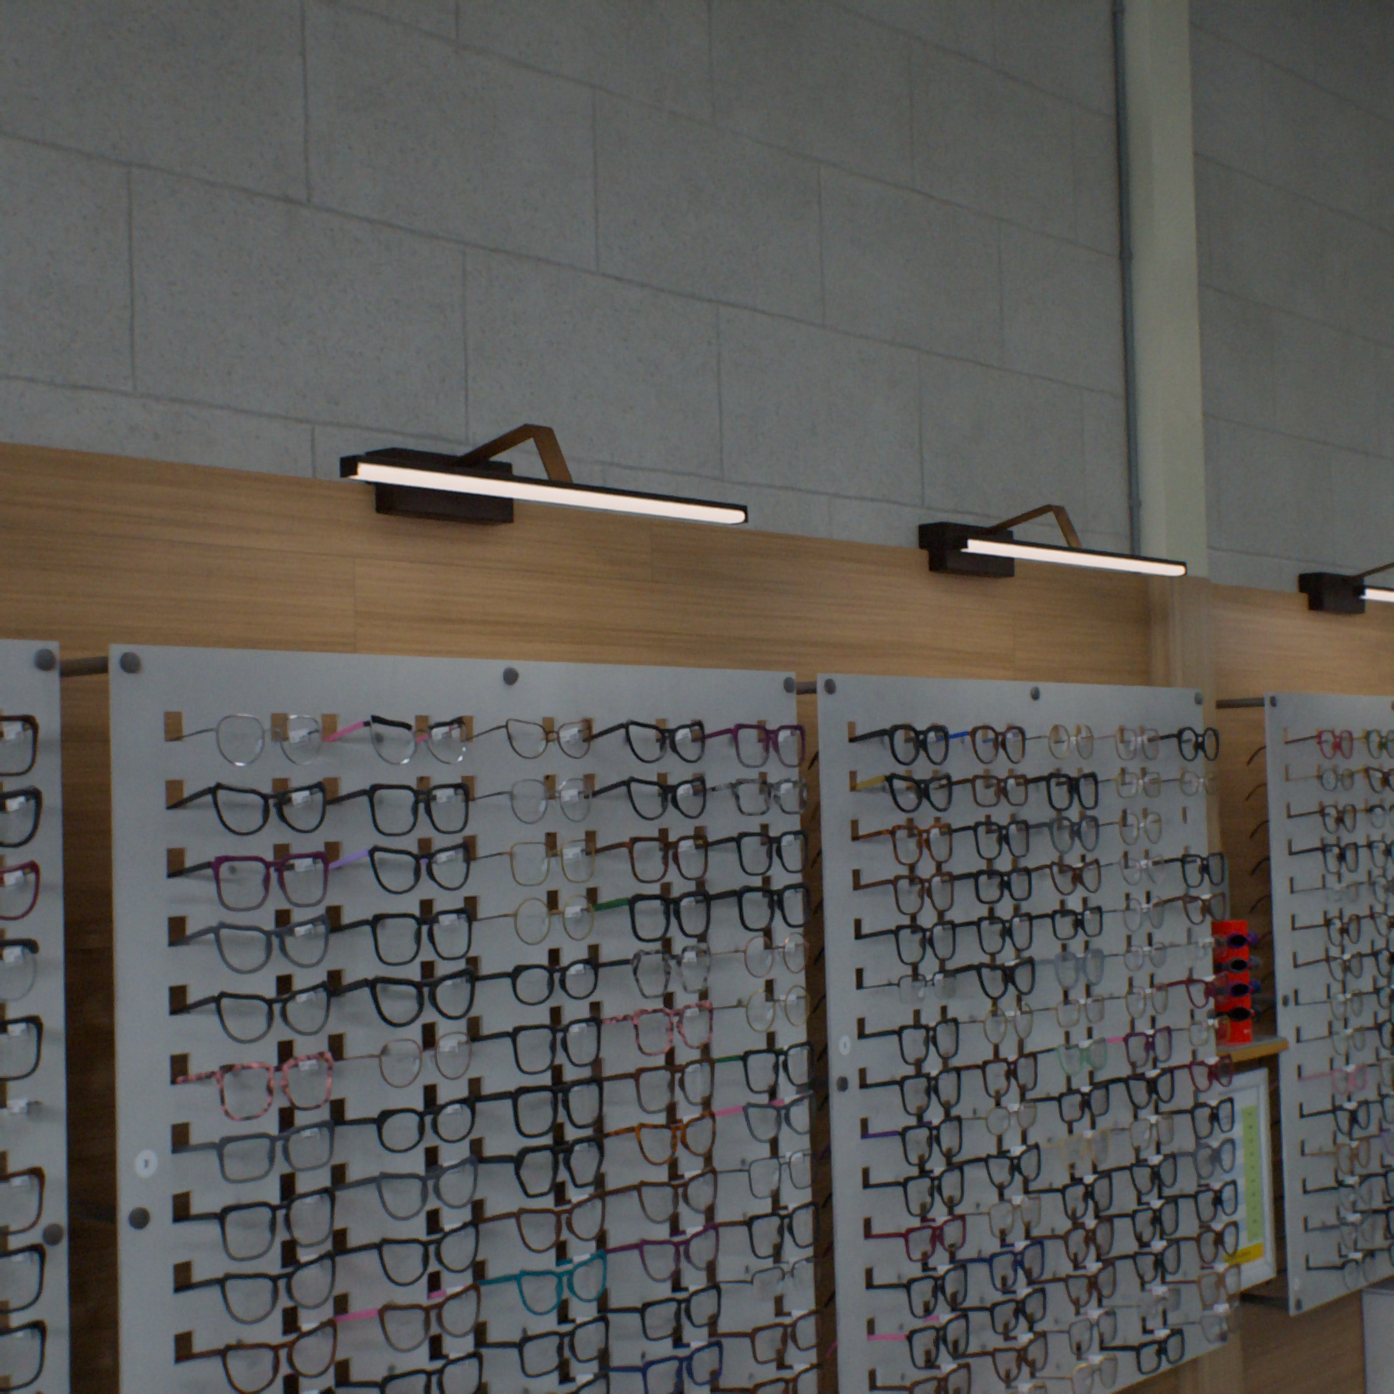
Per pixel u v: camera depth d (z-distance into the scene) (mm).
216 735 2048
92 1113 2140
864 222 3198
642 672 2581
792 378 3053
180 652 2093
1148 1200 3391
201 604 2264
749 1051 2600
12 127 2148
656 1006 2572
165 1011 2061
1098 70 3721
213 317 2316
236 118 2352
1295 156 4270
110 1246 2149
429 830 2319
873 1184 2850
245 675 2149
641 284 2826
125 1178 2021
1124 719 3408
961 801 3064
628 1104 2528
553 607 2651
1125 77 3766
